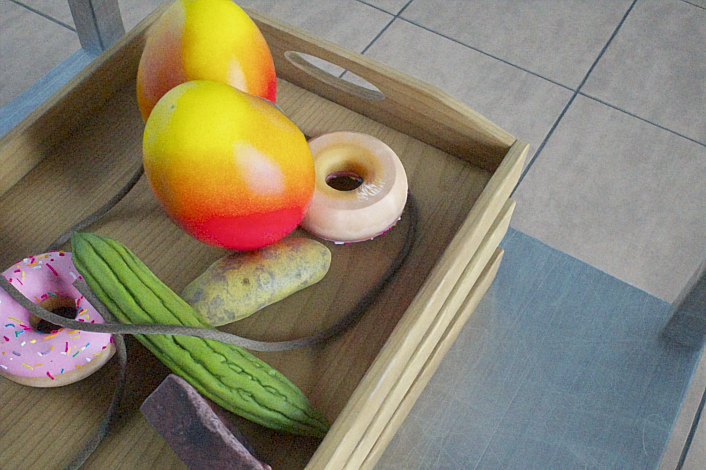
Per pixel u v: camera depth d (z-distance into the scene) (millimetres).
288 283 499
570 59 1177
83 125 605
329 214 524
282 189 468
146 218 556
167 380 431
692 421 841
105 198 564
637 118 1110
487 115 1099
